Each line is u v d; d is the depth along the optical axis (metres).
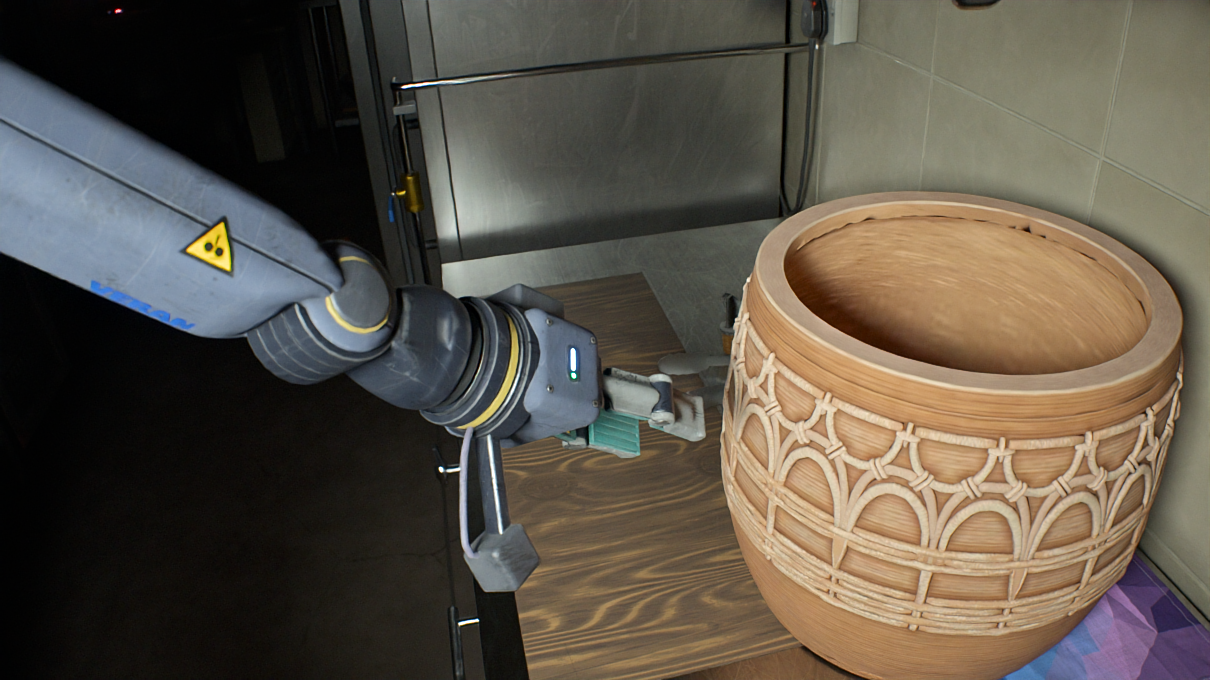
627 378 0.457
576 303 1.166
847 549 0.539
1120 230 0.715
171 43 4.176
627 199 1.365
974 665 0.565
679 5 1.226
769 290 0.570
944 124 0.972
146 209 0.266
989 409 0.463
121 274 0.283
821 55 1.264
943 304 0.763
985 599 0.516
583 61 1.226
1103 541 0.508
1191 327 0.648
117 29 3.902
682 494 0.826
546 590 0.727
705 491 0.828
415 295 0.365
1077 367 0.690
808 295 0.732
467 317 0.381
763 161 1.385
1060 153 0.779
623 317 1.127
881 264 0.742
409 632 1.725
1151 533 0.724
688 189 1.380
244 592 1.825
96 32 3.883
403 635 1.718
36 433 2.370
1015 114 0.839
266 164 4.402
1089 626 0.650
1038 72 0.788
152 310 0.307
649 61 1.241
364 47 1.867
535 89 1.242
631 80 1.268
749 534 0.623
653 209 1.384
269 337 0.332
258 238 0.299
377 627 1.737
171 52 4.197
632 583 0.730
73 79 3.874
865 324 0.784
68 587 1.832
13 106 0.237
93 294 3.171
